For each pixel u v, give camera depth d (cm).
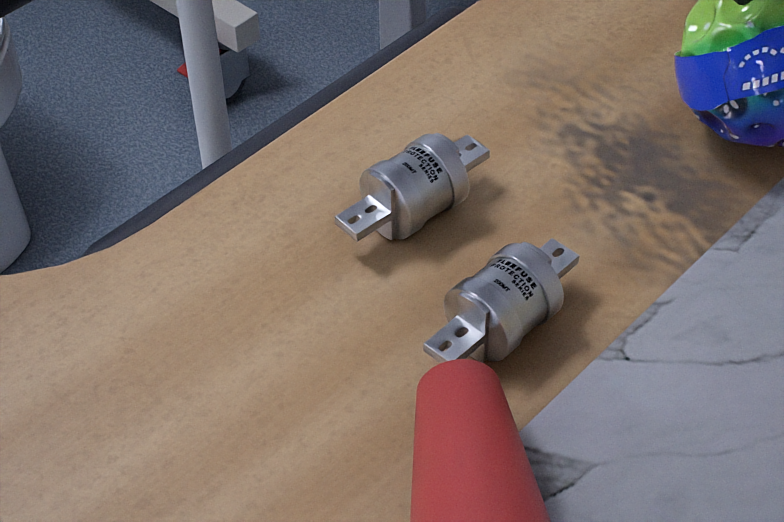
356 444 41.8
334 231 48.5
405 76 54.9
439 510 35.4
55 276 47.2
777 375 43.2
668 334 44.6
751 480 40.4
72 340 45.1
